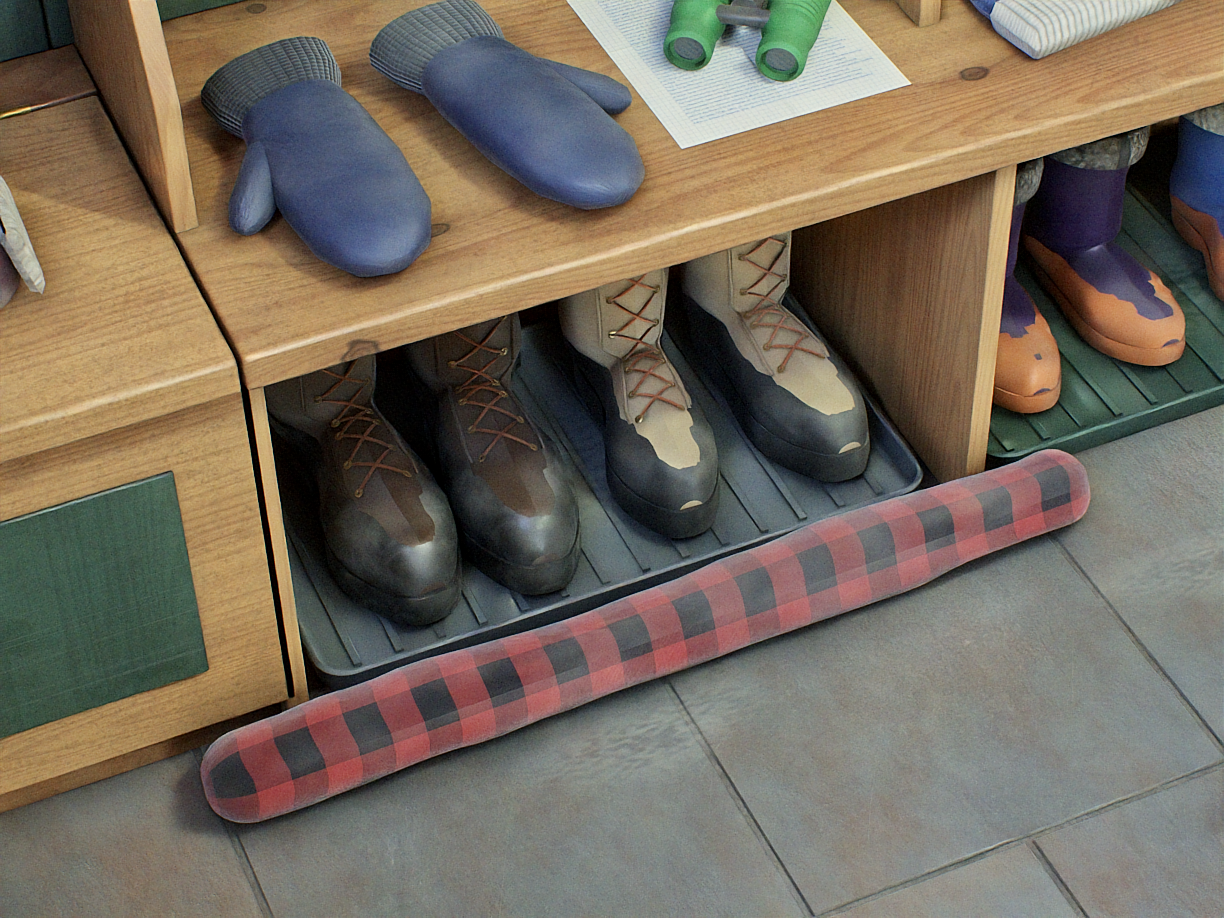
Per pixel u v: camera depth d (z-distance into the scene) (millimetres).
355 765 2238
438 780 2287
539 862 2221
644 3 2325
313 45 2189
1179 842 2224
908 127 2188
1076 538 2485
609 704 2346
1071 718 2325
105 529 2073
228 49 2287
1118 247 2658
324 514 2414
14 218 2025
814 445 2497
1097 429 2547
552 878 2209
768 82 2236
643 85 2236
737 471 2551
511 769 2294
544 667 2283
